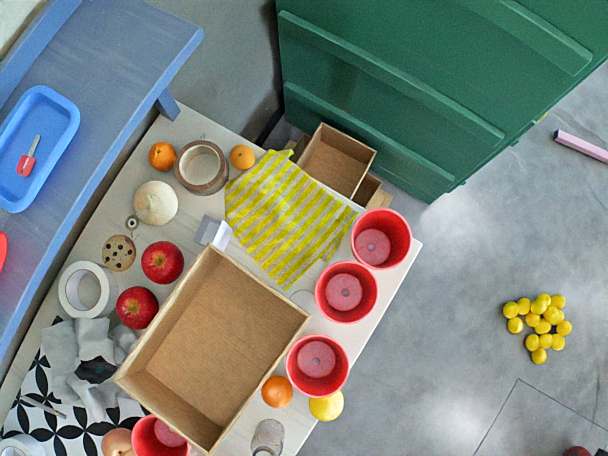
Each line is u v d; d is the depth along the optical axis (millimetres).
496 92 864
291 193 862
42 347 812
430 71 939
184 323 821
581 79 736
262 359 811
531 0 589
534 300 1610
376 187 1619
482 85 873
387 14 839
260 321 822
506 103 876
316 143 1511
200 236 837
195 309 825
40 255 432
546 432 1592
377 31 912
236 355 812
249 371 808
